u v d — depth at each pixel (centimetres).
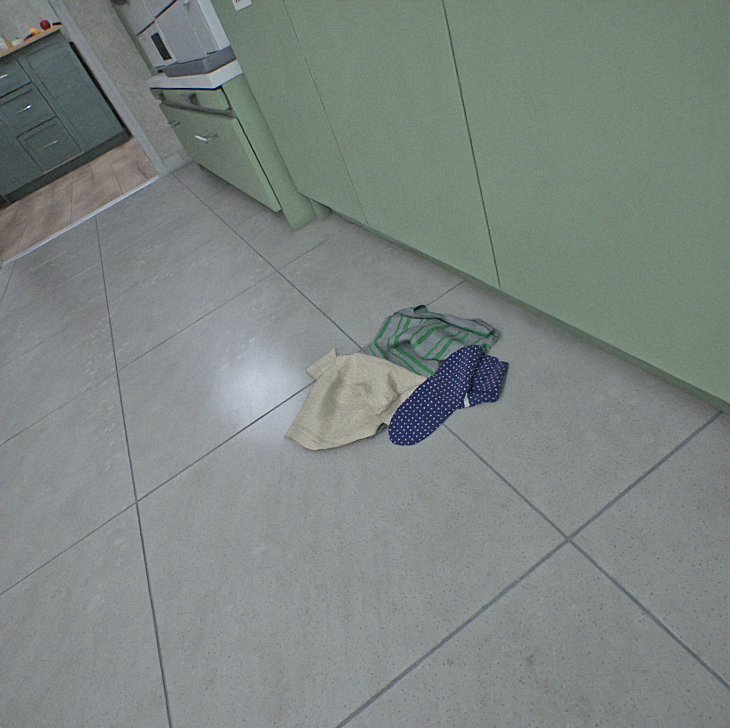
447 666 44.0
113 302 142.7
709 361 41.7
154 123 235.9
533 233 52.3
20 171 387.6
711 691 36.4
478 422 62.7
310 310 98.0
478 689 41.8
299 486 65.8
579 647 41.4
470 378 66.2
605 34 32.9
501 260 60.9
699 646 38.6
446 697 42.3
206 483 72.8
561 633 42.6
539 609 44.6
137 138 235.1
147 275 148.7
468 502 55.0
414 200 71.7
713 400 52.1
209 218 167.3
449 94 50.7
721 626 39.0
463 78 47.4
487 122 48.2
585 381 61.2
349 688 45.6
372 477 62.5
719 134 30.5
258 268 122.0
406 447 64.0
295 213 128.1
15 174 387.0
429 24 47.1
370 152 74.9
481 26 41.7
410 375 69.1
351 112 72.4
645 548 45.0
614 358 62.1
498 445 59.1
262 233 138.4
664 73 31.1
